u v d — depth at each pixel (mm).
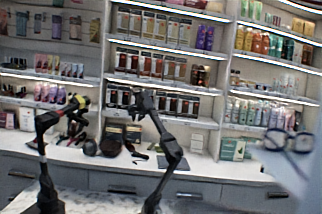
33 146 1332
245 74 1789
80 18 1576
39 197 1017
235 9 1486
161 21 1473
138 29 1466
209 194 1466
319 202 175
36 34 1559
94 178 1370
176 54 1708
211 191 1464
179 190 1440
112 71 1658
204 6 1480
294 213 1576
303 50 1618
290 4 1552
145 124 1778
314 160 185
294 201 1556
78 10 1567
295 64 1589
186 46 1514
